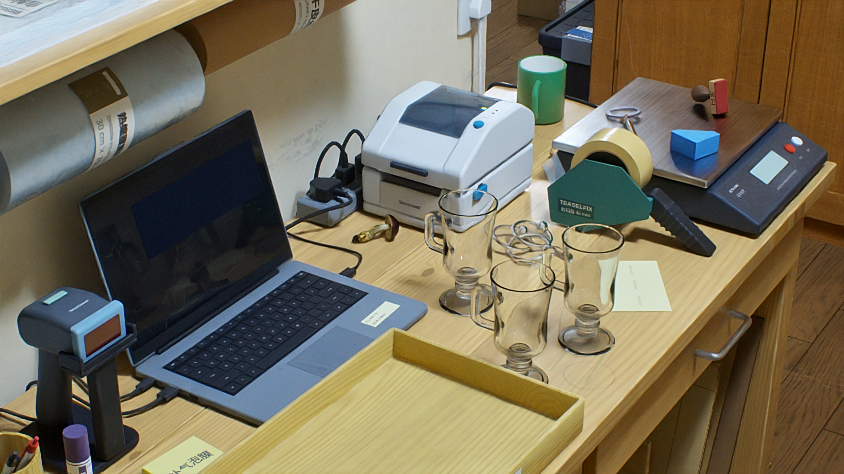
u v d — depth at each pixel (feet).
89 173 6.015
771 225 7.074
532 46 16.056
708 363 6.874
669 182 7.067
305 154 7.301
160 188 6.021
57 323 5.118
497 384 5.772
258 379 5.854
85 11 4.840
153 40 5.534
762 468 8.423
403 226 7.052
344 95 7.460
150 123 5.461
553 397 5.633
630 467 7.429
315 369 5.915
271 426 5.436
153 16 4.920
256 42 5.968
